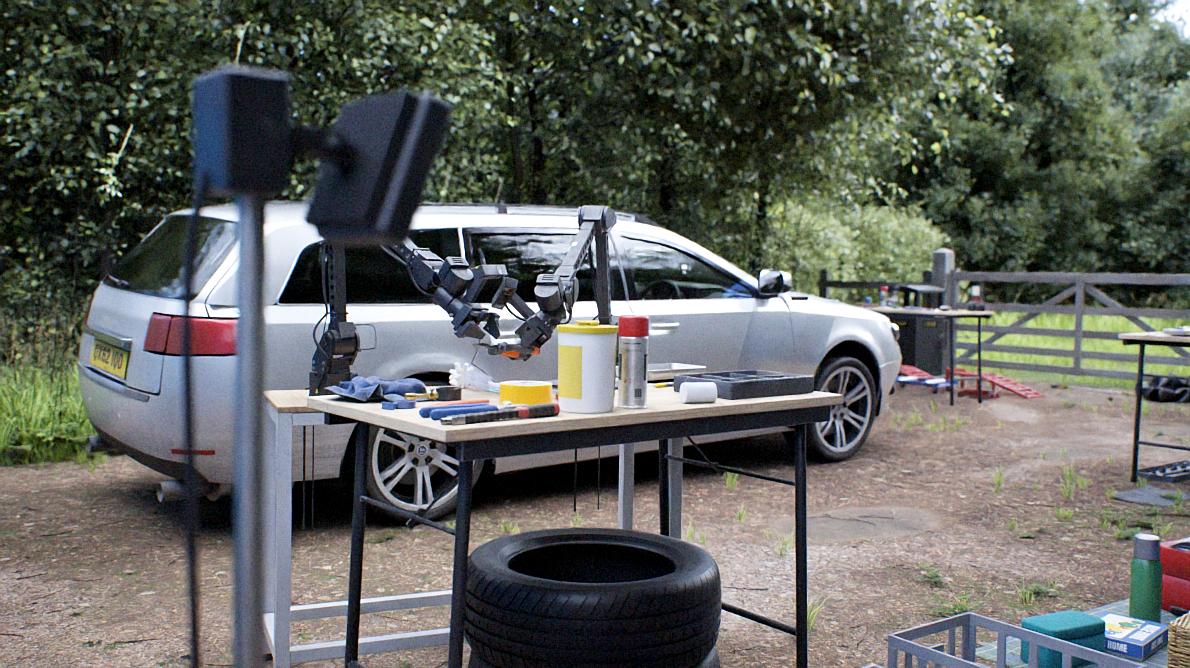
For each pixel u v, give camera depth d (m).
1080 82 25.003
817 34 11.557
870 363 6.720
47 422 6.349
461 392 2.422
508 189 10.440
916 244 22.351
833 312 6.420
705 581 2.491
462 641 2.109
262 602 0.754
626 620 2.344
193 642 0.750
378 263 5.115
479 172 11.011
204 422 4.249
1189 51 46.834
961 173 24.065
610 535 2.867
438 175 9.169
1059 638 3.099
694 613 2.436
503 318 4.927
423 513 2.266
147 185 9.176
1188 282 10.445
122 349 4.601
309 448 4.412
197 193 0.723
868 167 24.527
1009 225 24.519
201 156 0.733
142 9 8.034
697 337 5.672
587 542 2.852
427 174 0.766
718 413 2.420
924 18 11.070
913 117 24.245
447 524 4.638
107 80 8.156
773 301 6.125
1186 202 25.813
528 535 2.825
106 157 8.077
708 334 5.724
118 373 4.582
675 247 5.784
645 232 5.706
